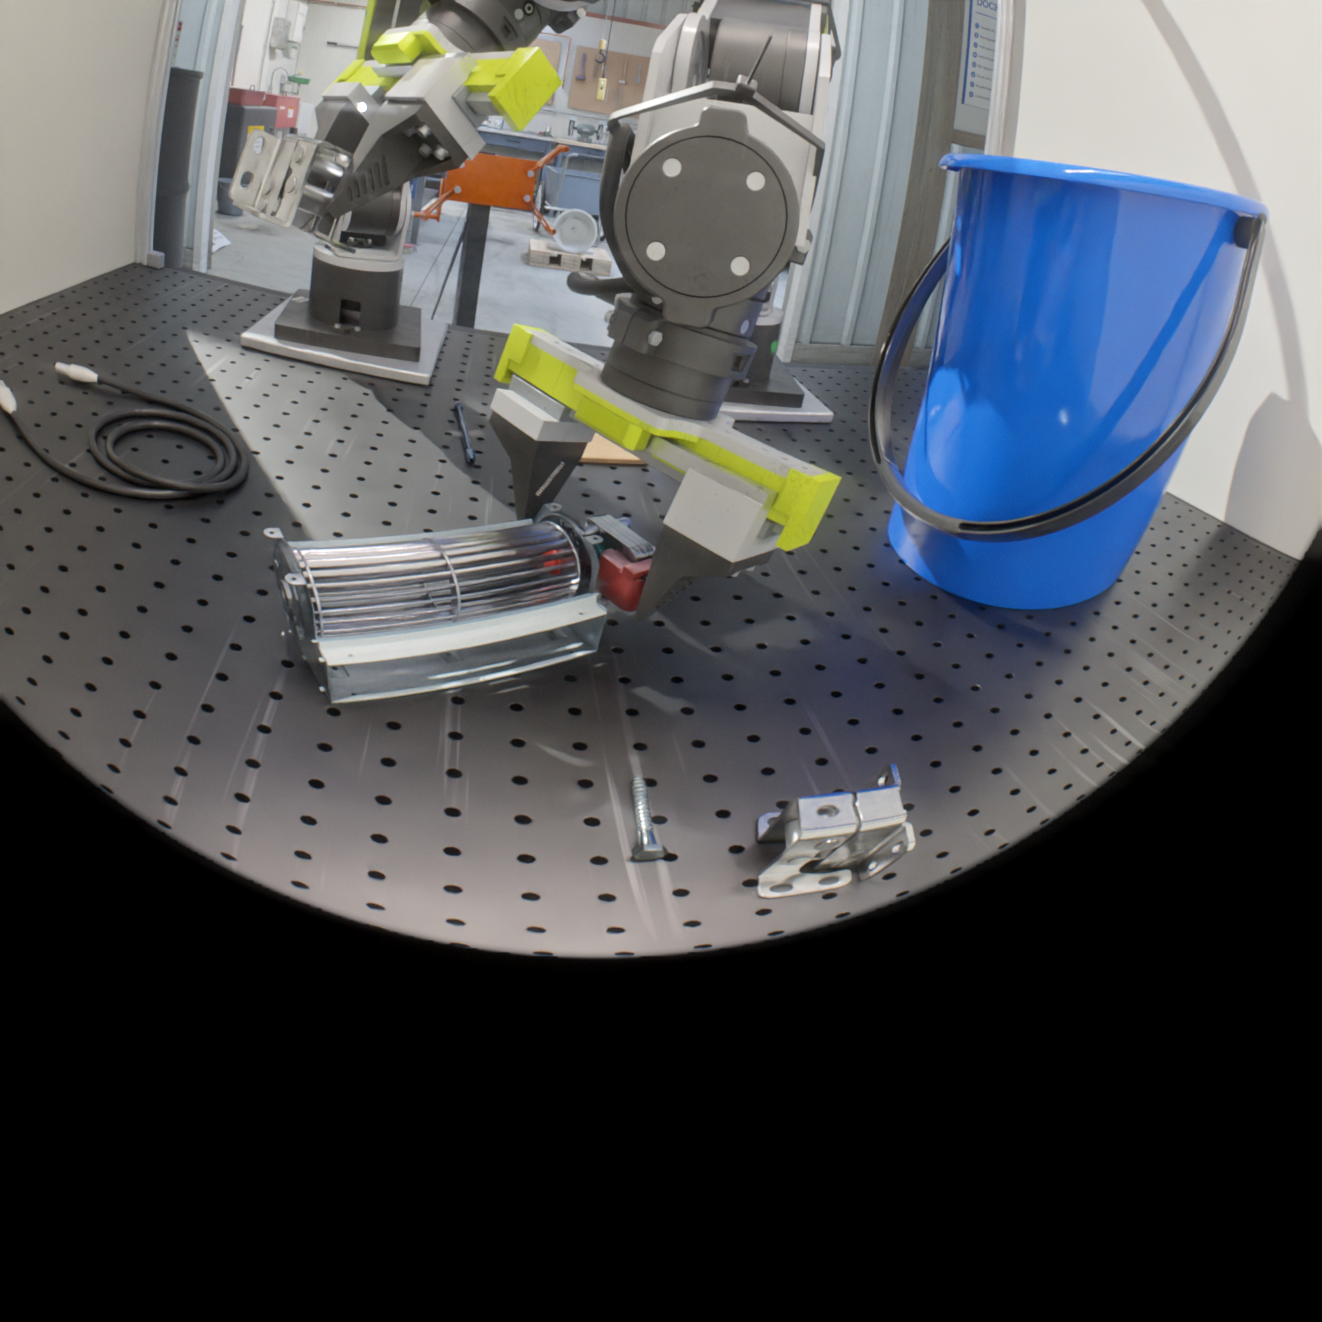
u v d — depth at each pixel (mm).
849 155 3618
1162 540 331
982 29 1980
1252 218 254
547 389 348
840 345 3623
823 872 108
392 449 475
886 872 95
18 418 301
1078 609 277
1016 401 329
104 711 124
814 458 565
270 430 451
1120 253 293
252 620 243
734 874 118
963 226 405
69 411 359
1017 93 839
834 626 308
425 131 326
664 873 122
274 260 3957
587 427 330
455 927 69
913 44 3646
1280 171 368
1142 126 586
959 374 377
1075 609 278
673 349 287
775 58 305
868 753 196
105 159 659
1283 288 340
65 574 201
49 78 522
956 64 1945
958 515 345
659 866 126
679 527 263
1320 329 273
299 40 8227
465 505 416
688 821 156
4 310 456
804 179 271
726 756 201
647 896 106
